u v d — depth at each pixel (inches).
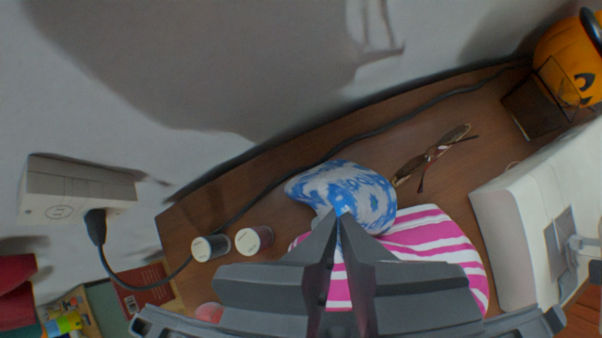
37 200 2.48
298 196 6.82
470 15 4.93
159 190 9.15
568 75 4.86
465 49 7.38
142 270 19.69
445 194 8.22
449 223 7.54
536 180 4.94
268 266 2.05
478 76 8.32
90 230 4.67
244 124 7.76
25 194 2.00
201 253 7.50
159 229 9.84
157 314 2.33
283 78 6.13
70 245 7.84
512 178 5.93
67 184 3.45
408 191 8.44
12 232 2.92
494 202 6.20
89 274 17.09
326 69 6.50
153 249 22.10
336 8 4.00
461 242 7.20
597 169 4.30
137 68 3.07
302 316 2.17
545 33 5.23
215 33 3.45
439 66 8.60
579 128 5.55
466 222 8.00
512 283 6.00
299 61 5.62
